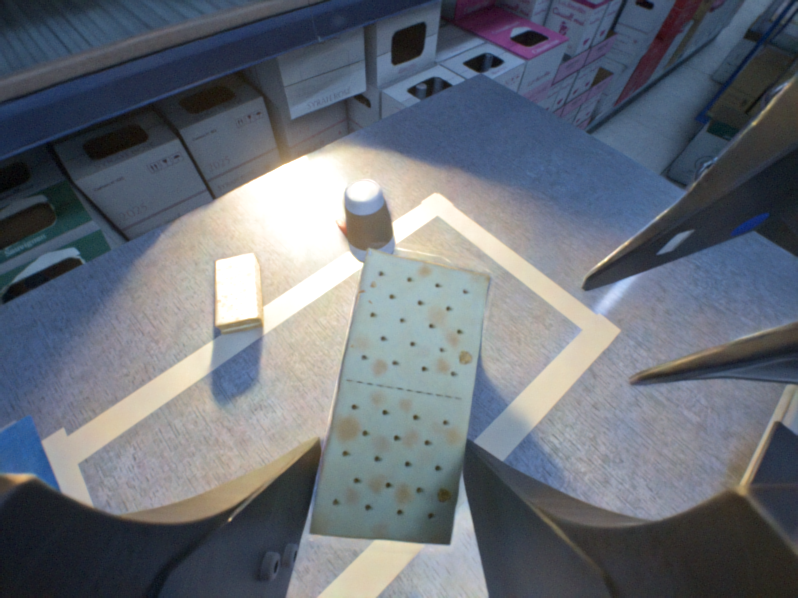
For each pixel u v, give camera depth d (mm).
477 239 536
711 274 525
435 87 1035
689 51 2592
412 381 127
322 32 710
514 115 715
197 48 582
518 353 442
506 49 1111
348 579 317
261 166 1060
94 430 370
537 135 683
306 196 566
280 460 101
